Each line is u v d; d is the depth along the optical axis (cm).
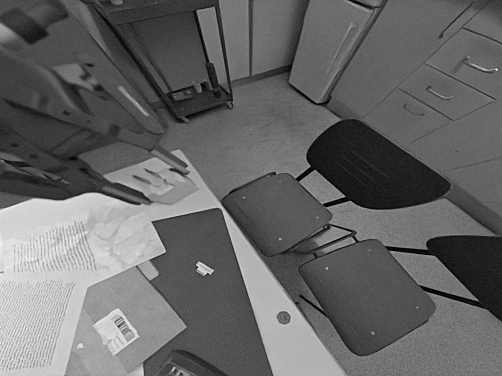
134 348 21.3
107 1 68.3
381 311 46.5
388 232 99.0
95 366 20.7
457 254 37.8
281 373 21.1
